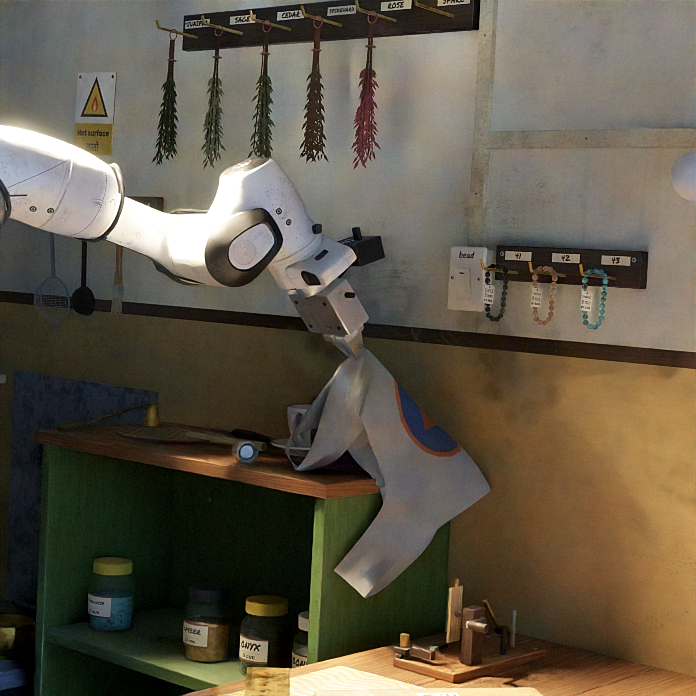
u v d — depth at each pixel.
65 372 2.875
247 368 2.552
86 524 2.523
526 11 2.171
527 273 2.152
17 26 2.966
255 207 2.010
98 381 2.811
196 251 1.999
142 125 2.723
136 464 2.593
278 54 2.497
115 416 2.770
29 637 2.568
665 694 1.907
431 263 2.290
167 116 2.562
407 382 2.323
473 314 2.239
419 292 2.306
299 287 2.087
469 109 2.240
